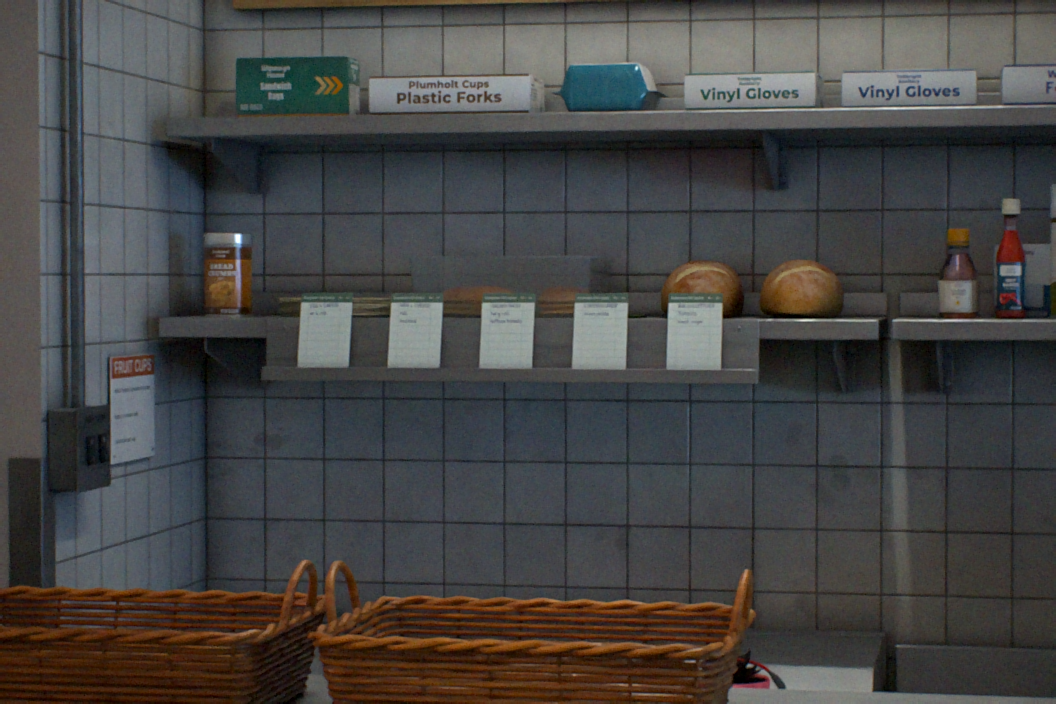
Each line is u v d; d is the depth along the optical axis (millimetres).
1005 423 4040
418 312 3887
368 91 4229
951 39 4039
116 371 3850
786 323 3780
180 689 1989
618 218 4153
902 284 4065
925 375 4063
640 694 1917
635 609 2148
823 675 3730
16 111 3558
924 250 4057
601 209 4158
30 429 3569
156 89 4047
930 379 4061
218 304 4037
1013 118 3746
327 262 4252
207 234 4044
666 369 3784
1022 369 4032
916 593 4076
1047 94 3814
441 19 4201
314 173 4252
